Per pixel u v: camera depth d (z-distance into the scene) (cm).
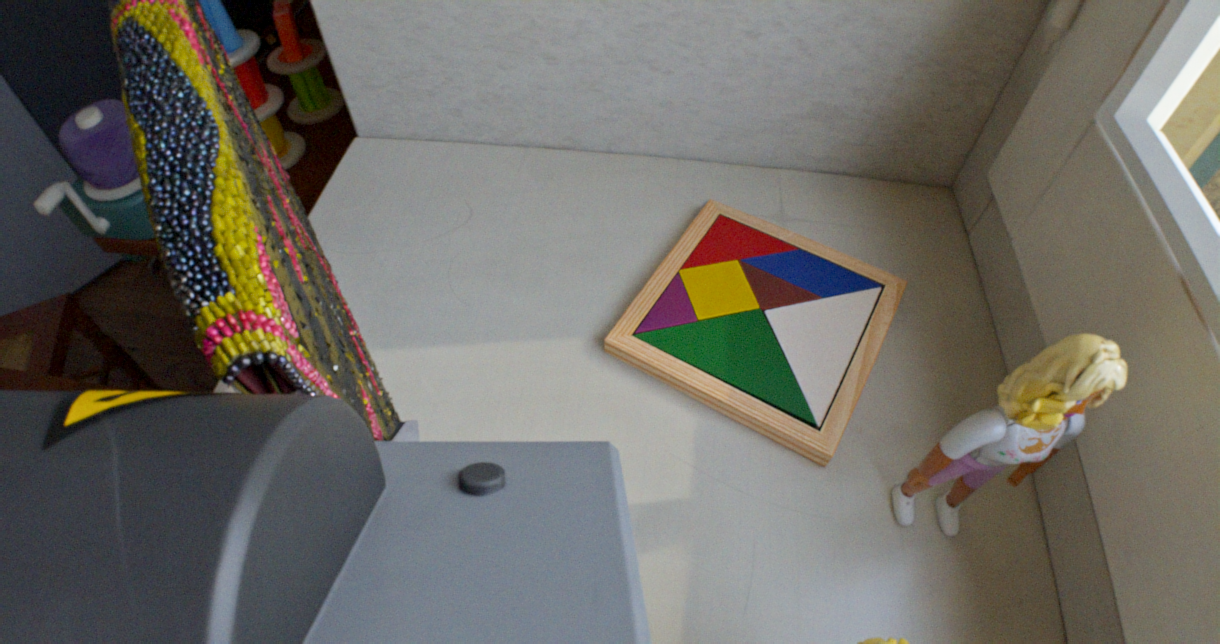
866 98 37.0
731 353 32.1
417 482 7.8
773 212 39.7
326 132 79.3
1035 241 28.4
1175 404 18.7
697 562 27.1
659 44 36.2
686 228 38.9
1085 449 23.3
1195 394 17.9
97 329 109.2
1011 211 30.8
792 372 31.5
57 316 99.0
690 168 42.2
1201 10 19.1
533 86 39.9
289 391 9.9
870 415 31.1
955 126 37.4
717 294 34.3
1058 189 26.7
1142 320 20.8
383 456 8.5
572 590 5.9
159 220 9.0
